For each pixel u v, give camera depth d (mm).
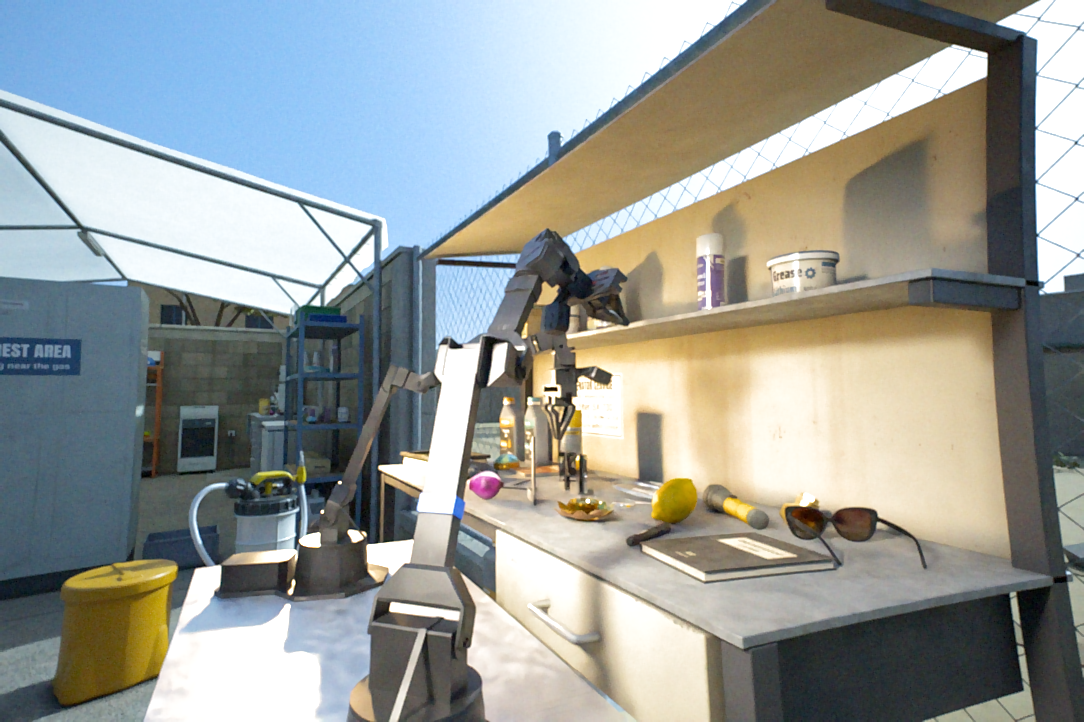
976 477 952
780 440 1257
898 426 1050
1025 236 883
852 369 1123
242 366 9293
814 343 1192
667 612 703
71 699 2268
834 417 1152
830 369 1161
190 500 6429
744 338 1348
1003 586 801
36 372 3591
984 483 943
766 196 1308
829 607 689
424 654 551
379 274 4416
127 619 2355
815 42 922
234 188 4280
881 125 1097
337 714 684
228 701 725
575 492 1416
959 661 815
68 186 4885
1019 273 880
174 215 4985
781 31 867
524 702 700
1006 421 888
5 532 3502
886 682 750
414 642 556
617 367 1779
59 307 3656
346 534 1182
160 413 8694
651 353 1638
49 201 5345
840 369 1143
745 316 1154
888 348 1067
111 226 5965
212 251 6249
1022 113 892
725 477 1389
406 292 4203
